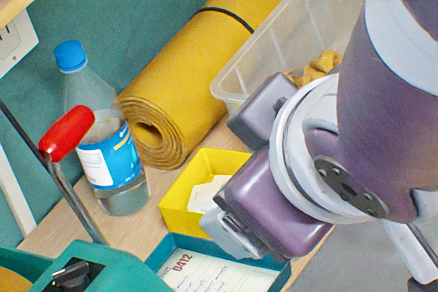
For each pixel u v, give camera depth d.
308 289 1.235
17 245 1.506
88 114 1.169
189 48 1.531
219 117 1.544
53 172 1.161
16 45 1.391
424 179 0.483
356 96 0.452
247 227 0.659
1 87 1.446
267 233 0.631
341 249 1.268
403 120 0.429
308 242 0.623
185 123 1.477
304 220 0.624
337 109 0.485
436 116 0.412
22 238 1.511
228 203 0.642
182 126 1.473
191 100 1.490
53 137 1.143
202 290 1.345
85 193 1.539
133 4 1.616
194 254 1.393
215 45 1.540
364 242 1.267
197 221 1.400
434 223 1.263
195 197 1.452
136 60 1.637
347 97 0.464
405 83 0.401
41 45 1.490
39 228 1.507
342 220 0.599
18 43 1.393
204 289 1.345
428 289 0.614
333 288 1.228
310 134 0.522
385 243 1.259
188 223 1.410
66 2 1.514
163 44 1.678
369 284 1.219
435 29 0.334
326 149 0.514
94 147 1.421
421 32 0.357
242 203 0.623
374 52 0.409
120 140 1.430
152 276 1.163
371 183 0.503
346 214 0.565
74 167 1.569
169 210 1.410
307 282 1.243
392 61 0.396
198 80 1.505
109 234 1.465
